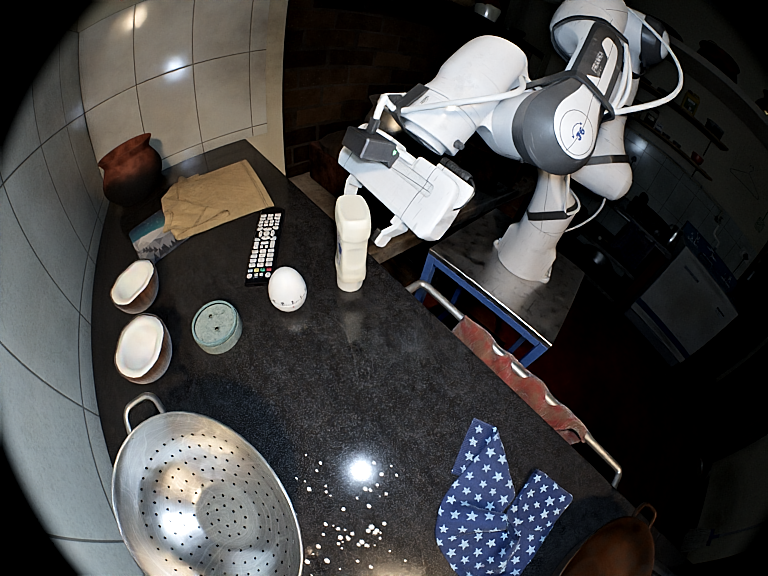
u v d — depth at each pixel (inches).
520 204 66.18
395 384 13.50
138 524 3.95
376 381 13.42
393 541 8.47
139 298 10.85
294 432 10.95
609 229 80.15
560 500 9.72
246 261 16.72
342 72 32.70
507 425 12.87
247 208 20.16
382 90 40.25
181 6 8.99
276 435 10.64
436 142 11.09
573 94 7.17
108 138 13.92
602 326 66.95
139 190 17.47
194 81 18.76
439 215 10.95
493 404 13.57
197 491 7.58
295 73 28.05
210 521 6.92
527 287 25.25
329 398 12.39
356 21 26.14
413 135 11.80
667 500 32.04
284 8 18.61
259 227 17.86
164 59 13.27
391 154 10.52
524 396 15.13
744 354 47.14
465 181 10.91
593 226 78.62
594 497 10.12
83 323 9.15
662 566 5.06
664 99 6.12
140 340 10.21
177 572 3.49
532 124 8.18
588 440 13.08
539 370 54.41
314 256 18.05
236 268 16.19
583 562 7.26
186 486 7.31
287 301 13.66
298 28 22.32
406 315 16.34
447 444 11.88
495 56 8.44
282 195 22.14
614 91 11.95
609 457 12.19
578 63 6.75
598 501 9.92
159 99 16.72
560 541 8.49
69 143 7.07
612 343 63.45
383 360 14.24
